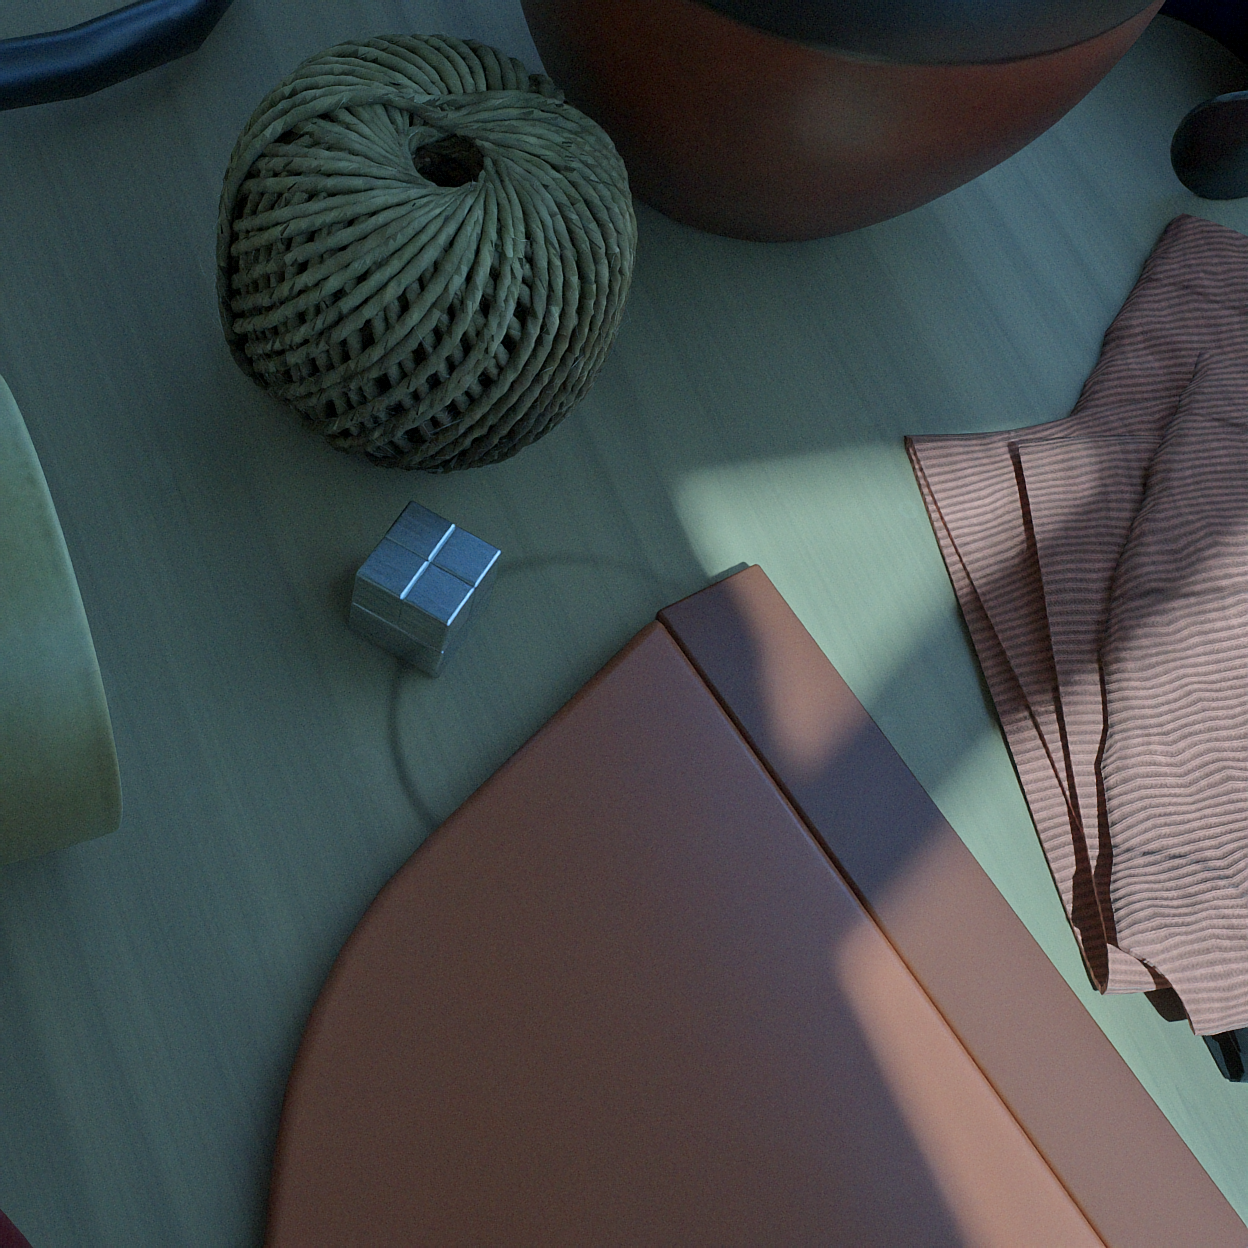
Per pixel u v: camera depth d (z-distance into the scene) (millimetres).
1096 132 563
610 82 470
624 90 468
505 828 438
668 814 445
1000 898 448
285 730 449
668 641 464
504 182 444
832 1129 419
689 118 463
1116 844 450
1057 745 467
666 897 436
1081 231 546
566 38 472
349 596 466
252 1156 408
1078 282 538
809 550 490
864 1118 421
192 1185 404
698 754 452
